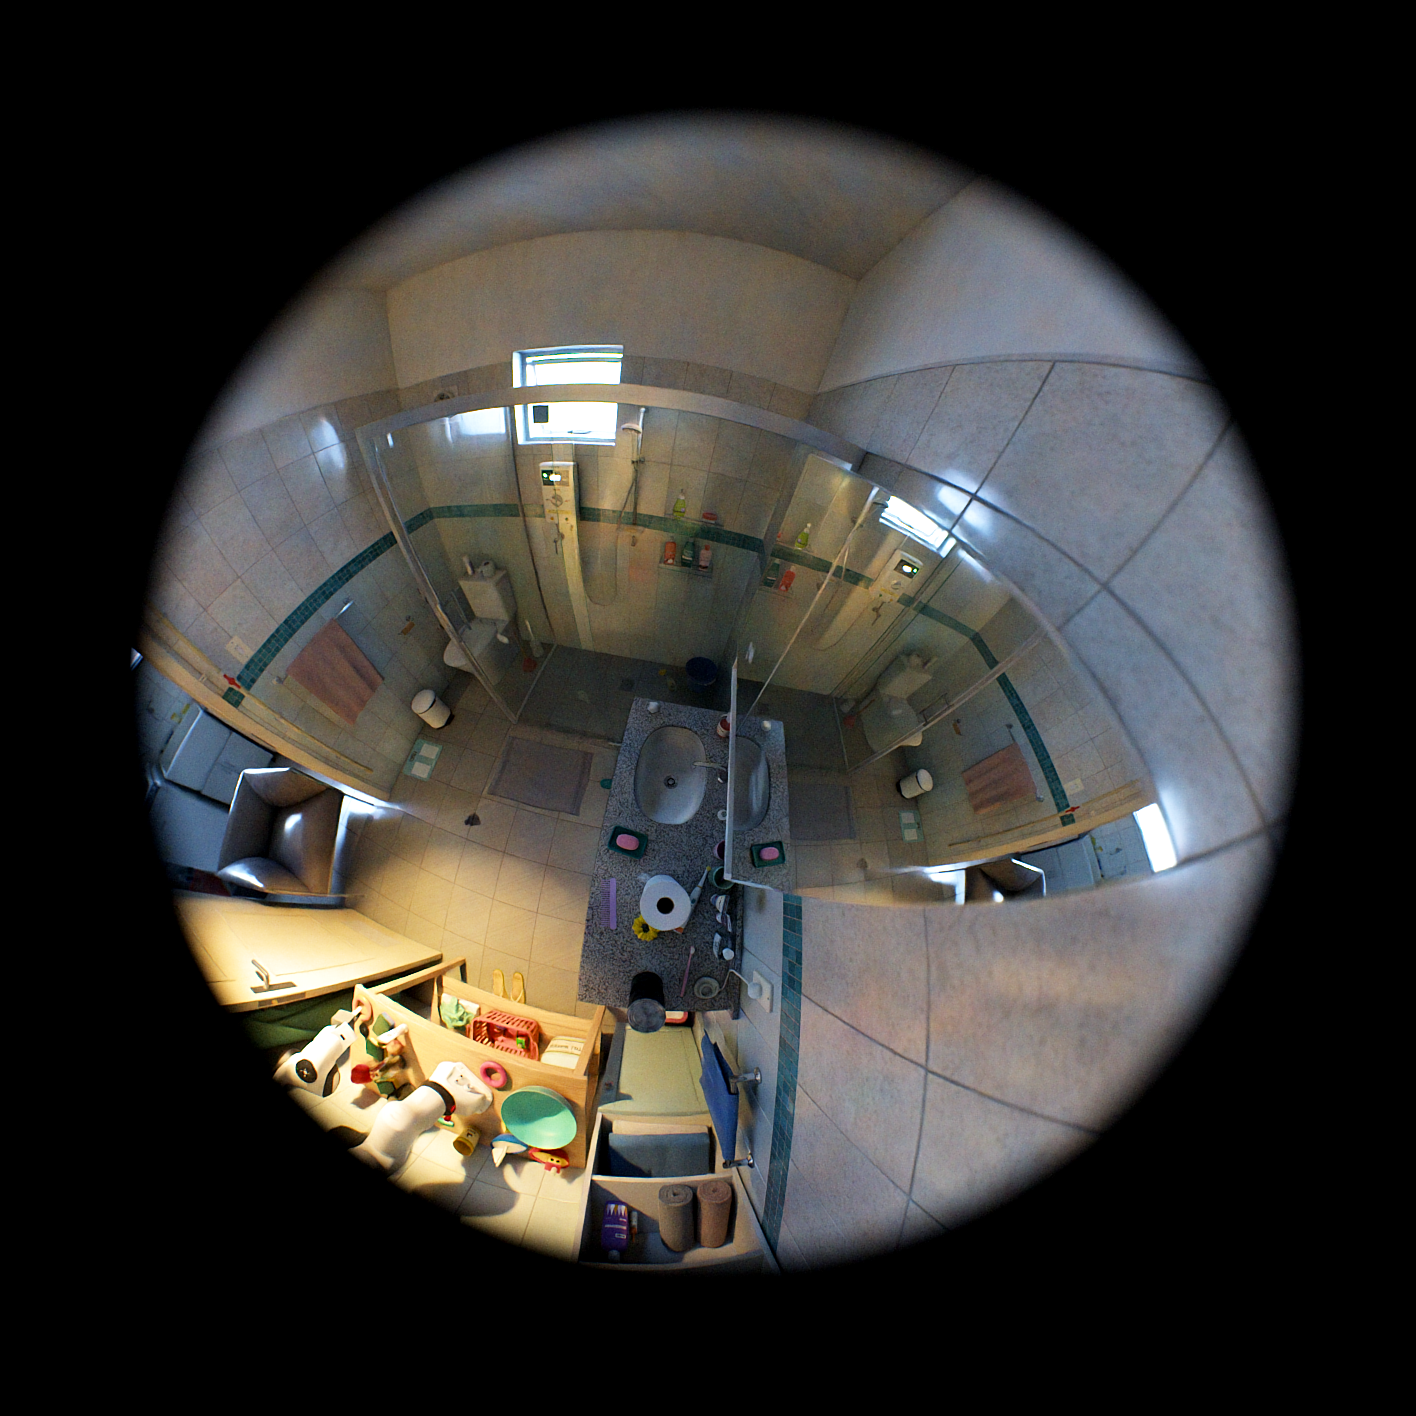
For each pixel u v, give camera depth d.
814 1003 0.285
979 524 0.207
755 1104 0.238
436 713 1.391
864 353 0.398
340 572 0.594
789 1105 0.179
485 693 1.760
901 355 0.272
